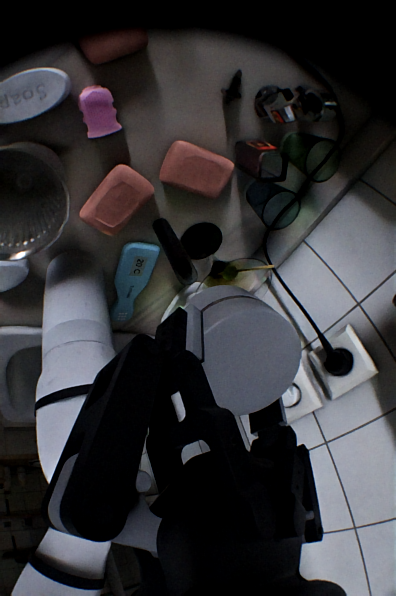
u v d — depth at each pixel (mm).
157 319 524
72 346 235
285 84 146
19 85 99
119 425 53
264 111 183
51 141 177
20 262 282
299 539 77
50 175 158
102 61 104
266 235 366
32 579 147
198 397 78
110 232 287
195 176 242
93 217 259
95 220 263
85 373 222
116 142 201
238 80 142
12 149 116
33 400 794
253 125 202
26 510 1452
